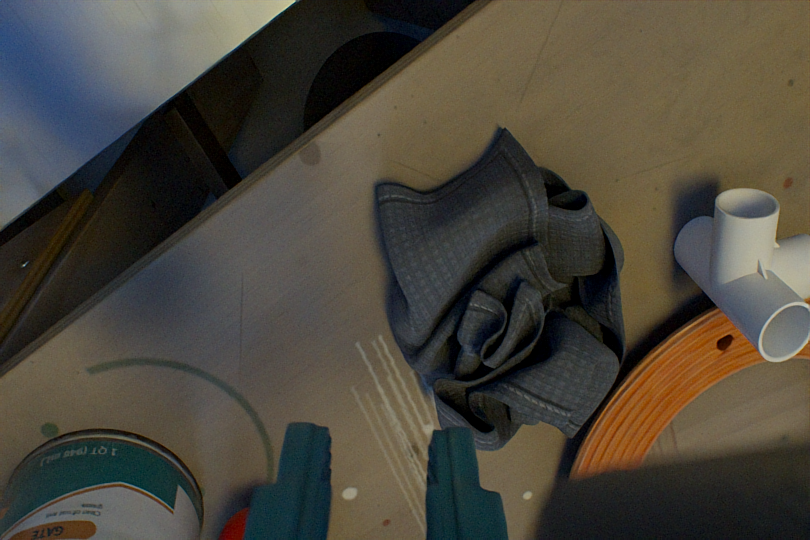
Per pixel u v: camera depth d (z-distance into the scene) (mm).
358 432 396
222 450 384
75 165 465
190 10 437
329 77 943
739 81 344
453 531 138
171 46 444
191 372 358
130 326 340
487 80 320
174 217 701
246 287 343
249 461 390
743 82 345
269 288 345
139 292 333
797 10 333
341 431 393
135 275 331
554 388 321
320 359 369
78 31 430
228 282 340
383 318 366
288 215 330
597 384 344
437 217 312
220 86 889
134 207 646
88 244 574
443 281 309
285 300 350
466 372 342
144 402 361
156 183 691
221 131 852
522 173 304
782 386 444
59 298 526
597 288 357
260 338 357
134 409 362
